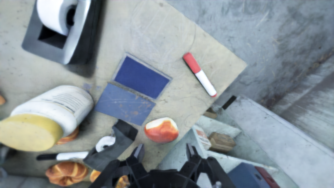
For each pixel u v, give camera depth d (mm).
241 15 865
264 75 1185
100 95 262
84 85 244
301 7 898
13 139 158
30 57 204
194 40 230
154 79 248
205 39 232
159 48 228
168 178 118
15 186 346
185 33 221
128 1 185
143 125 329
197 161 144
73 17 154
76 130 279
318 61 1193
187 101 307
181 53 240
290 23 950
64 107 189
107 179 117
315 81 1208
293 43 1047
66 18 150
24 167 346
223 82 293
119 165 144
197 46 237
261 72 1160
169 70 255
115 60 228
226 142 813
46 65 215
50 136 165
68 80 234
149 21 203
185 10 798
